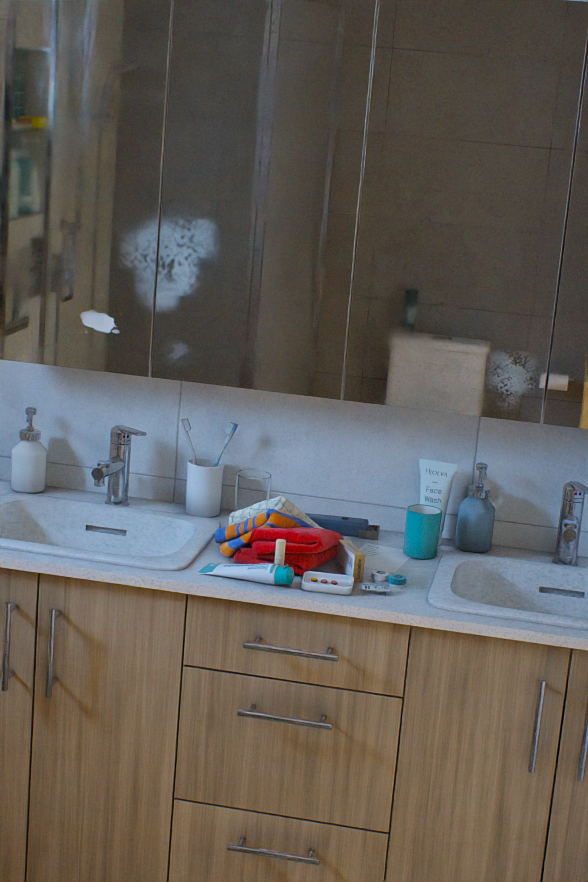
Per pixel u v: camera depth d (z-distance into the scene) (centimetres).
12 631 287.6
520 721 273.1
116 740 288.6
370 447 315.0
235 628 279.3
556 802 275.2
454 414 310.4
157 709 285.6
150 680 284.6
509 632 268.1
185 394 319.8
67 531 316.4
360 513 318.4
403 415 312.3
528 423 308.0
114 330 303.9
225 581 279.5
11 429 328.6
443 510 309.0
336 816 283.7
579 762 268.4
